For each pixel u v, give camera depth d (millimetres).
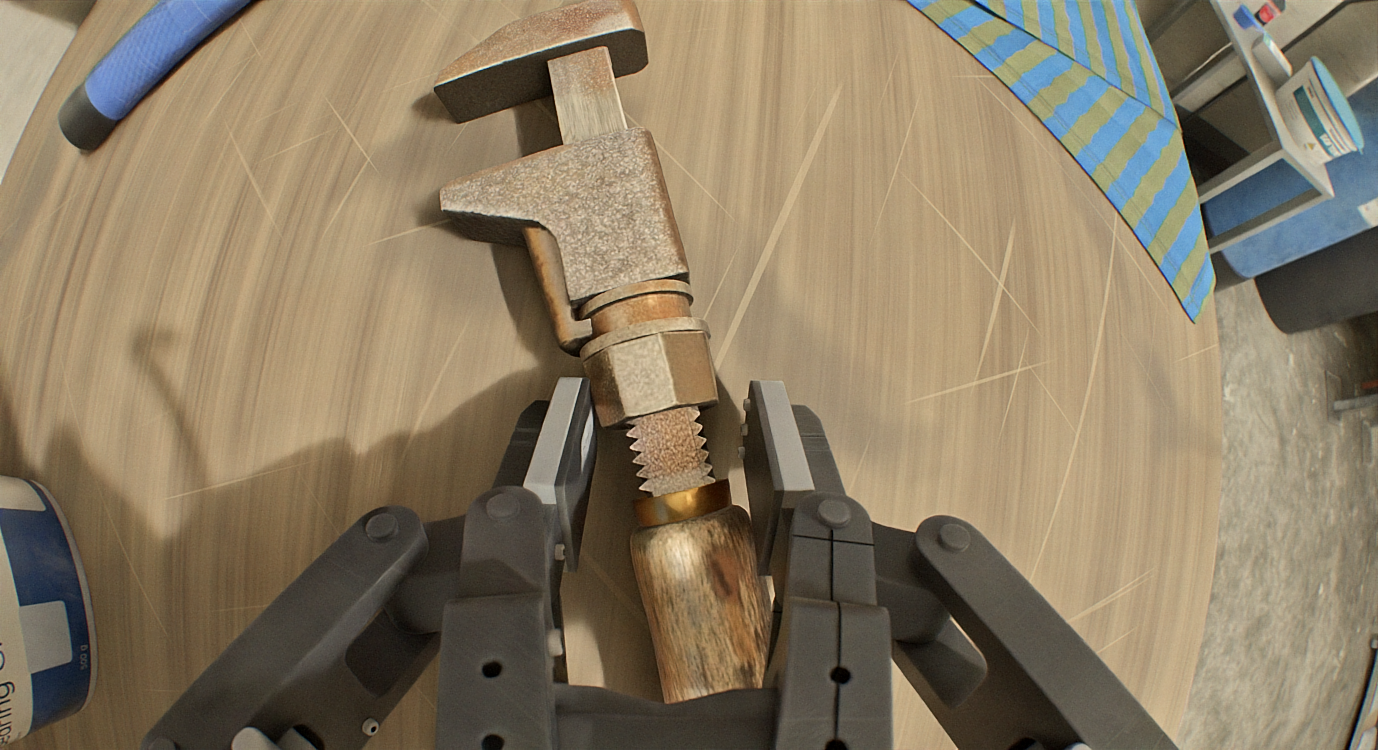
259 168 140
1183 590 130
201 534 124
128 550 122
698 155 143
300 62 146
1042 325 140
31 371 128
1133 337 141
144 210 138
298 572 125
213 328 133
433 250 137
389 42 147
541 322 135
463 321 135
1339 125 370
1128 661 127
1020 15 156
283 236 137
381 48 147
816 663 55
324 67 146
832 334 137
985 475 134
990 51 153
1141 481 135
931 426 135
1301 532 1023
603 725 54
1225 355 1087
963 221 143
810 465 99
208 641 120
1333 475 1057
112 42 151
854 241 141
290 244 137
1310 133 447
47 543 105
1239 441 1054
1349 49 399
